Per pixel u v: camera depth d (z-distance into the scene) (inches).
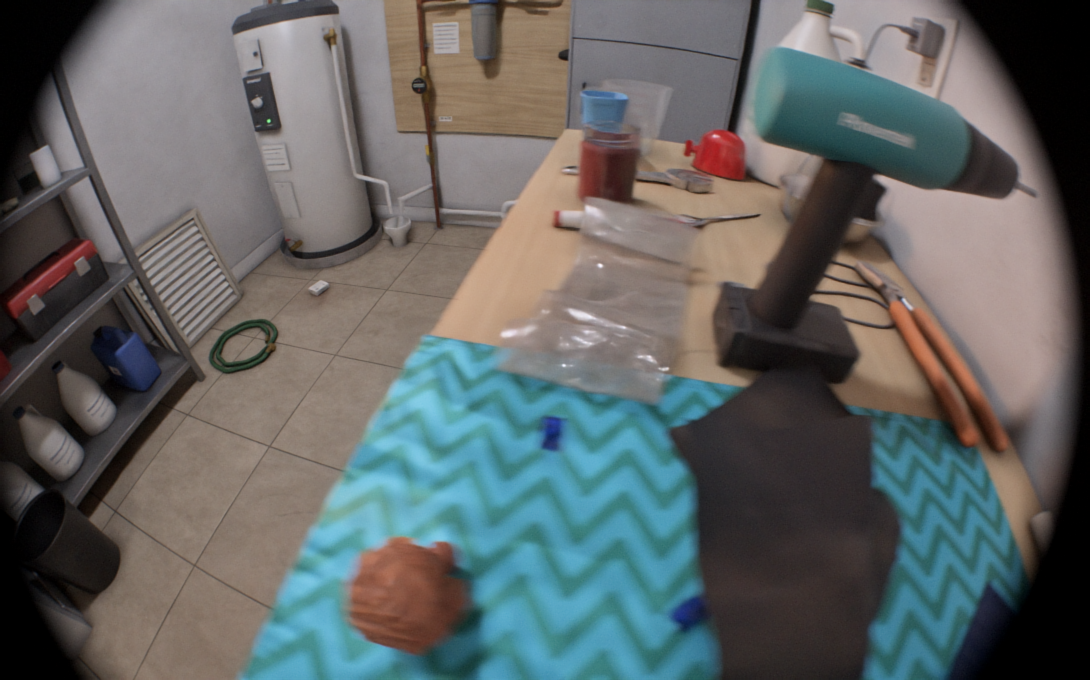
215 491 43.33
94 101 37.22
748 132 22.08
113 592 31.37
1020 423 8.41
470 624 6.20
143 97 45.21
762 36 37.79
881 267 15.79
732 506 7.44
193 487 43.29
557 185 20.04
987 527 6.55
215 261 66.80
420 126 79.45
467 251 84.92
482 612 6.36
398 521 7.54
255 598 34.77
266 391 55.85
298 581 6.47
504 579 6.80
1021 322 8.80
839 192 7.48
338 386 57.10
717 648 5.19
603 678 5.55
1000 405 9.46
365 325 67.13
